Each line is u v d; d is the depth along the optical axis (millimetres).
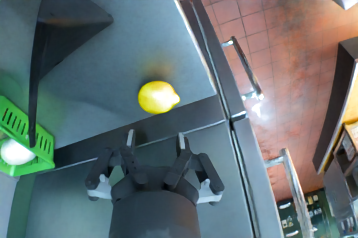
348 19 1161
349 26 1206
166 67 380
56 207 531
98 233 435
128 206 147
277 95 1768
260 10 1159
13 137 372
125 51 346
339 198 2123
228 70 577
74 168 594
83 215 481
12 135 371
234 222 347
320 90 1751
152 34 326
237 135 452
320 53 1418
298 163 3037
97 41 325
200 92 435
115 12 290
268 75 1580
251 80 571
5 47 299
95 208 480
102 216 459
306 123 2161
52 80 375
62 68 357
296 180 375
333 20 1182
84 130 506
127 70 377
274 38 1319
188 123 523
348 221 1806
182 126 525
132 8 289
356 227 1611
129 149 235
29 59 330
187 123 524
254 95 545
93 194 188
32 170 500
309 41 1334
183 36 333
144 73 386
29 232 512
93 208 483
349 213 1812
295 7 1132
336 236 3752
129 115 474
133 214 139
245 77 1584
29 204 588
